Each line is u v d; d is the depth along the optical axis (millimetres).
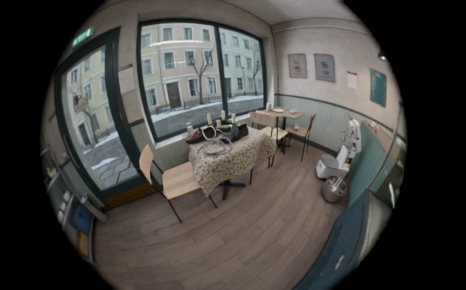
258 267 385
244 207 988
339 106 1015
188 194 1205
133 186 976
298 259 323
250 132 932
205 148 761
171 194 709
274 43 1498
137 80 759
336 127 1189
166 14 491
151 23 517
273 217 810
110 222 555
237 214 923
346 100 848
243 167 765
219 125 942
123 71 555
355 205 248
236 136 799
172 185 797
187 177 882
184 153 1302
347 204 476
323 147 1537
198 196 1175
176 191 739
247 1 581
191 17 712
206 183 601
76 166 341
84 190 418
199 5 549
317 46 824
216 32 1038
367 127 470
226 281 295
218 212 966
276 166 1486
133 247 421
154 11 346
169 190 746
